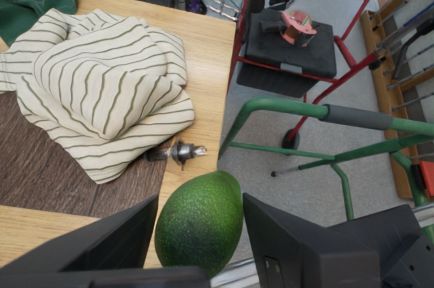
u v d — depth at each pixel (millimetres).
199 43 317
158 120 225
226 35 332
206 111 274
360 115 302
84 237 59
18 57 247
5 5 289
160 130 221
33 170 215
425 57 1325
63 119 205
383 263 207
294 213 1021
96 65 180
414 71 1383
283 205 1028
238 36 571
